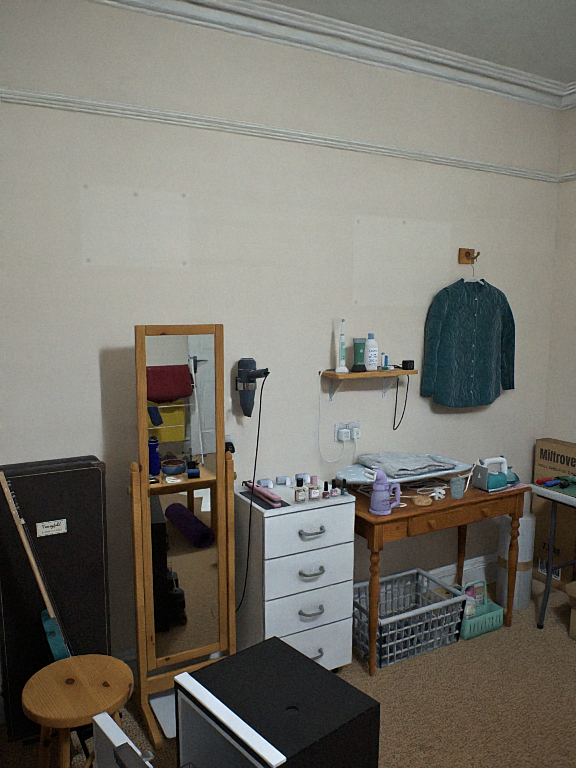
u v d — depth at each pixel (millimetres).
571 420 3476
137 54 2283
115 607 2502
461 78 2995
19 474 2069
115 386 2396
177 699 1684
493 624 3013
